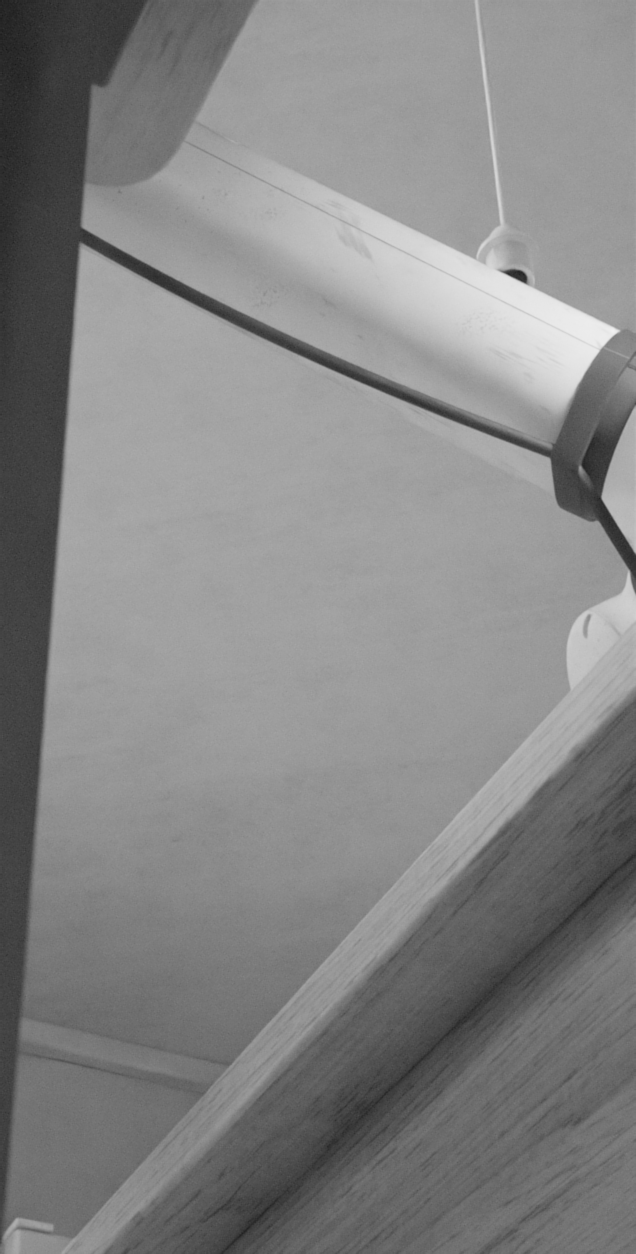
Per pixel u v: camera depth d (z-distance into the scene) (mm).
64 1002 4616
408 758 4000
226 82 2862
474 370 1103
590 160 2978
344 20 2797
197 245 1166
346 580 3618
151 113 544
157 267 1189
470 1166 831
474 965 835
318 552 3563
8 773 318
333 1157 938
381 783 4056
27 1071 4644
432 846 813
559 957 808
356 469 3418
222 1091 937
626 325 3208
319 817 4133
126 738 3926
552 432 1088
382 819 4145
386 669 3800
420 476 3435
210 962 4515
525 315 1104
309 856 4232
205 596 3637
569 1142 779
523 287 1124
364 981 842
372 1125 913
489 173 2988
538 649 3772
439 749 3982
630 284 3148
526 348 1095
